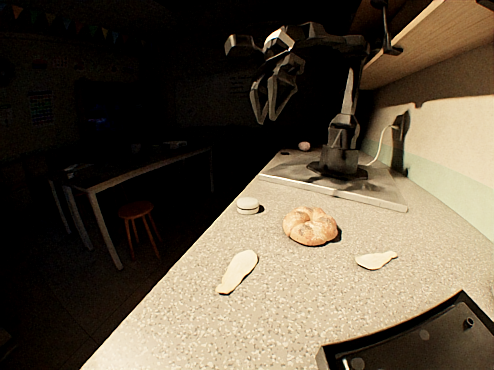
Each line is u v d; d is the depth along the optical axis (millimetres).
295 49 2549
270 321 142
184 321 138
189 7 1923
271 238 265
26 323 514
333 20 2142
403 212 323
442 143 375
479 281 119
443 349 63
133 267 1243
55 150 1971
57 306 734
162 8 1835
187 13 2097
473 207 247
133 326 123
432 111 411
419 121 497
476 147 240
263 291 175
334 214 330
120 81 3163
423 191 442
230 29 2699
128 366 88
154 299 156
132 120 3599
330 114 2789
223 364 103
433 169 423
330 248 238
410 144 571
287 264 213
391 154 746
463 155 288
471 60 198
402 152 638
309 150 1070
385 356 78
